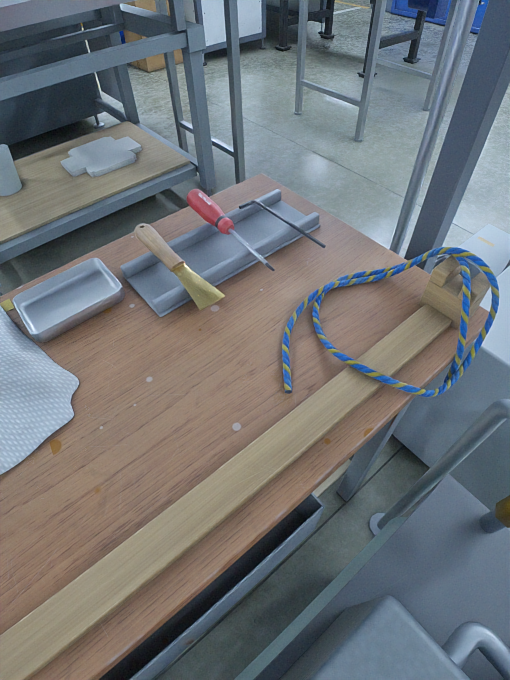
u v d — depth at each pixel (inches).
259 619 37.37
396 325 19.39
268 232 24.04
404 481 45.31
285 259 22.67
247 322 19.78
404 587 20.91
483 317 19.55
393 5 179.45
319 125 103.92
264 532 14.02
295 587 39.01
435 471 27.69
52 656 11.19
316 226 24.29
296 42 153.46
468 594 20.54
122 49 52.25
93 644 11.73
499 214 77.24
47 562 13.22
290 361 18.23
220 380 17.70
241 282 21.59
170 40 55.49
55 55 89.36
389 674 12.23
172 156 77.18
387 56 140.42
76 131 106.90
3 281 68.96
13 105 90.20
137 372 18.09
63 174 74.47
